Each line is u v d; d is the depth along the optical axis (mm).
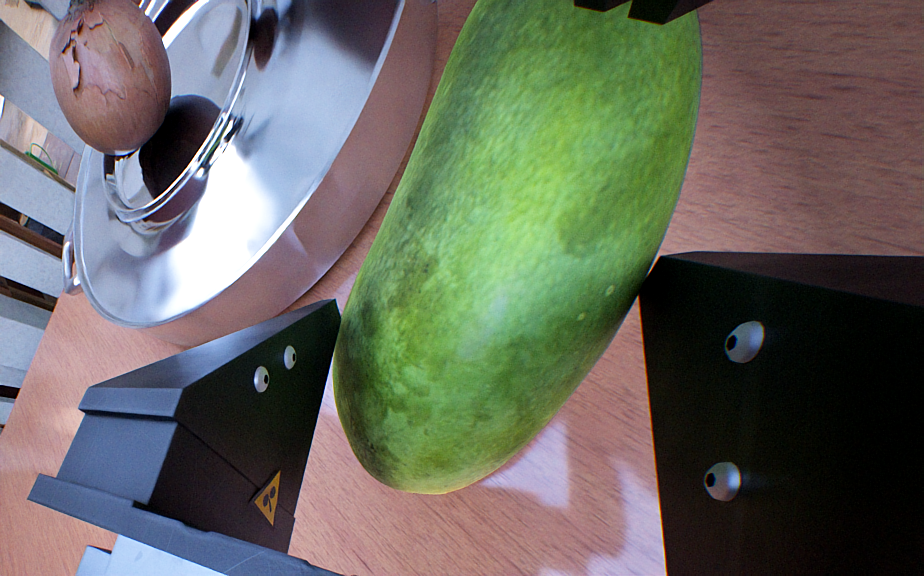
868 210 105
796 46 116
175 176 228
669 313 73
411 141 194
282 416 91
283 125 180
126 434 61
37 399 500
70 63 194
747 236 119
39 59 432
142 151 259
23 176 502
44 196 530
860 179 107
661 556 125
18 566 494
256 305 216
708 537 56
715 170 125
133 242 260
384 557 185
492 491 158
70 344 446
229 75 202
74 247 322
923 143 101
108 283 284
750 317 52
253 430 78
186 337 255
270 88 184
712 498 56
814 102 113
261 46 184
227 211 201
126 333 364
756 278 52
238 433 72
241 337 87
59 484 59
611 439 136
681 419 65
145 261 251
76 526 398
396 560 181
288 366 89
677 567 62
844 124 109
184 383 59
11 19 3495
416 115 179
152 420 60
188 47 231
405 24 149
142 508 51
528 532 149
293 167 175
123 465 59
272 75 184
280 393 88
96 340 404
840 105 110
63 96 208
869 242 105
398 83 159
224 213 203
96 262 301
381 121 162
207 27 219
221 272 202
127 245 266
